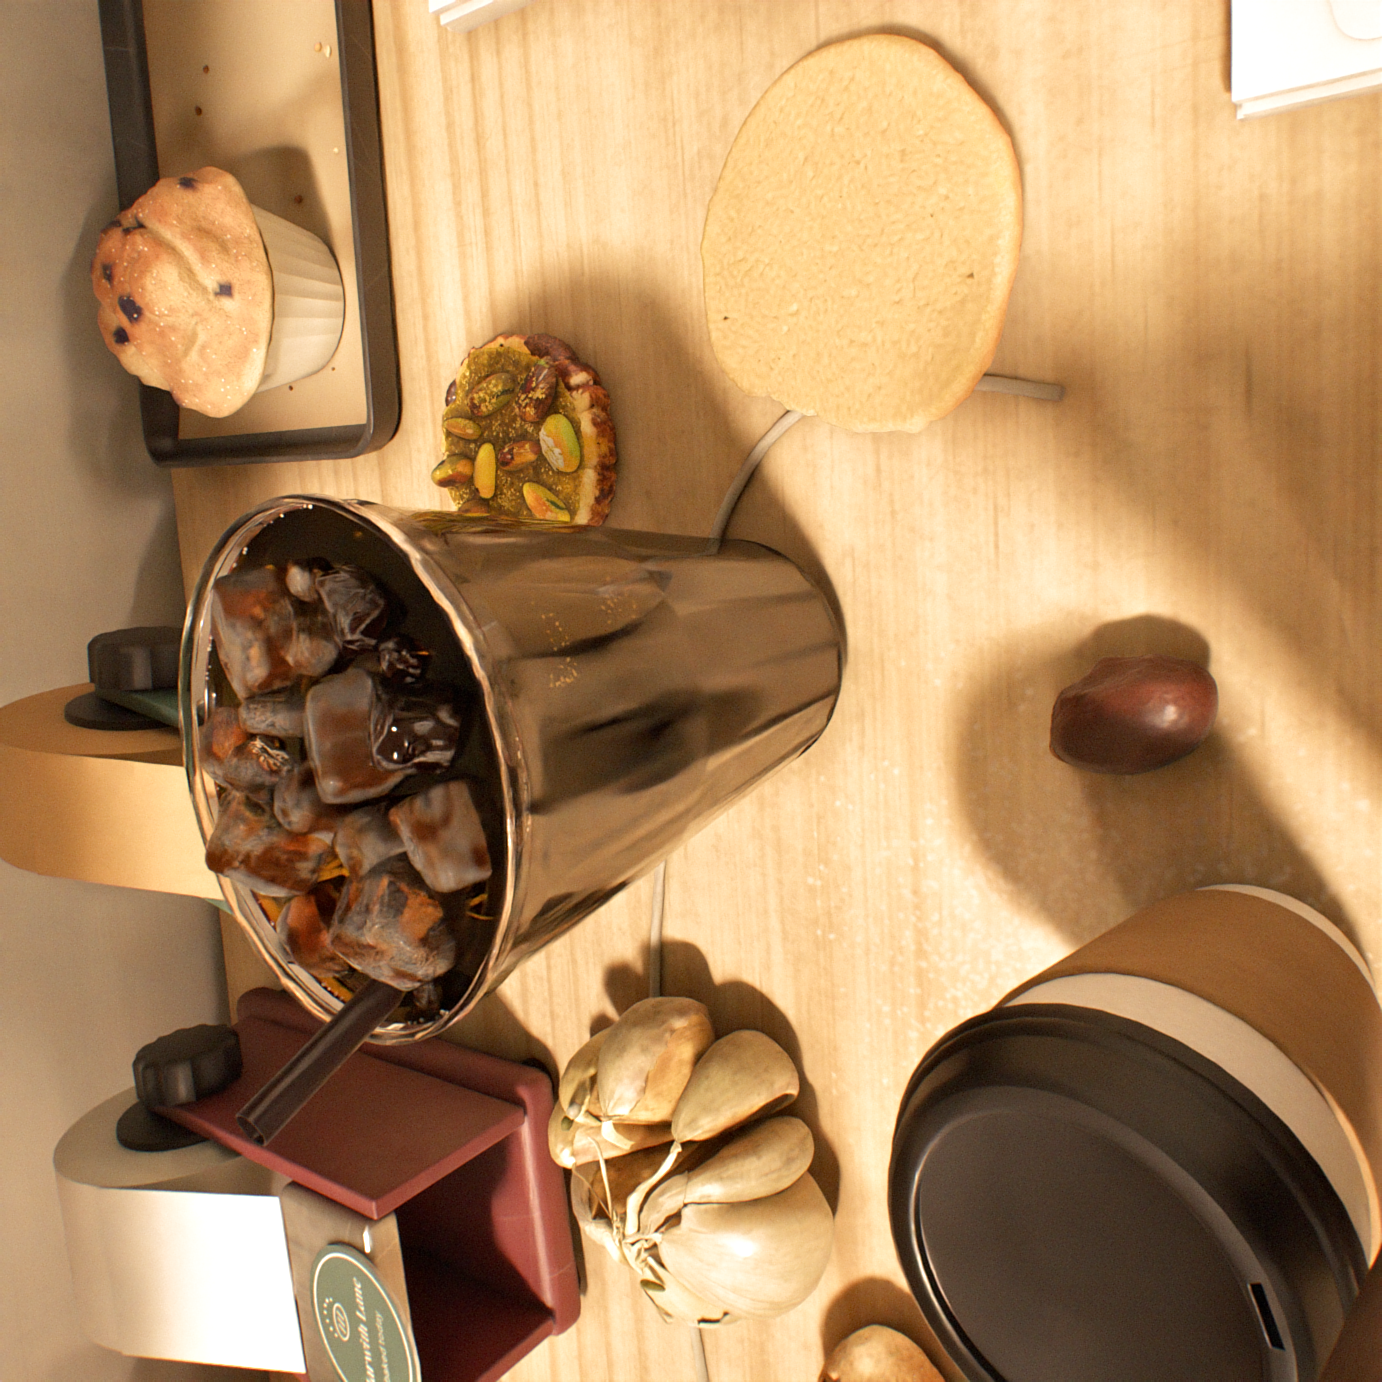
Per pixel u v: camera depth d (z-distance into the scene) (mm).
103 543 496
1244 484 225
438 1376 346
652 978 343
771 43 280
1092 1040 157
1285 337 217
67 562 485
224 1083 401
